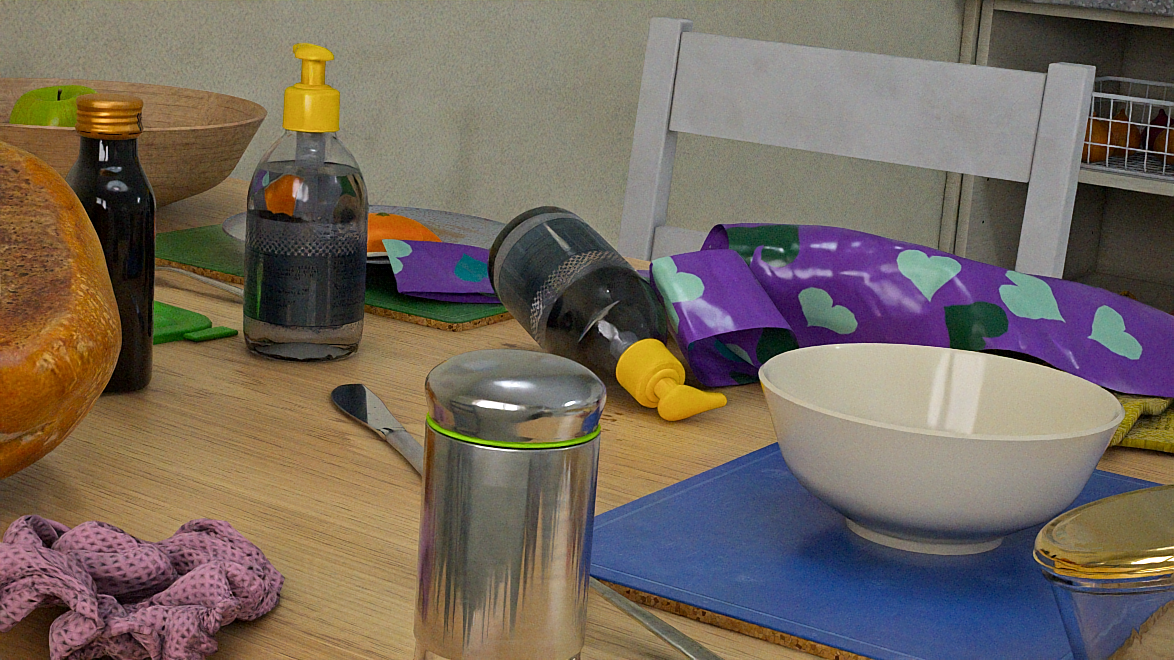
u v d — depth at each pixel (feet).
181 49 5.621
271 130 5.970
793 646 2.356
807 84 5.931
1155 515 2.158
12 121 4.788
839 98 5.880
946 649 2.335
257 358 3.504
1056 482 2.571
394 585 2.470
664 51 6.168
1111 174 9.429
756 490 2.887
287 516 2.694
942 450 2.504
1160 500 2.214
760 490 2.888
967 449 2.500
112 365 2.572
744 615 2.398
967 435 2.493
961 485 2.530
